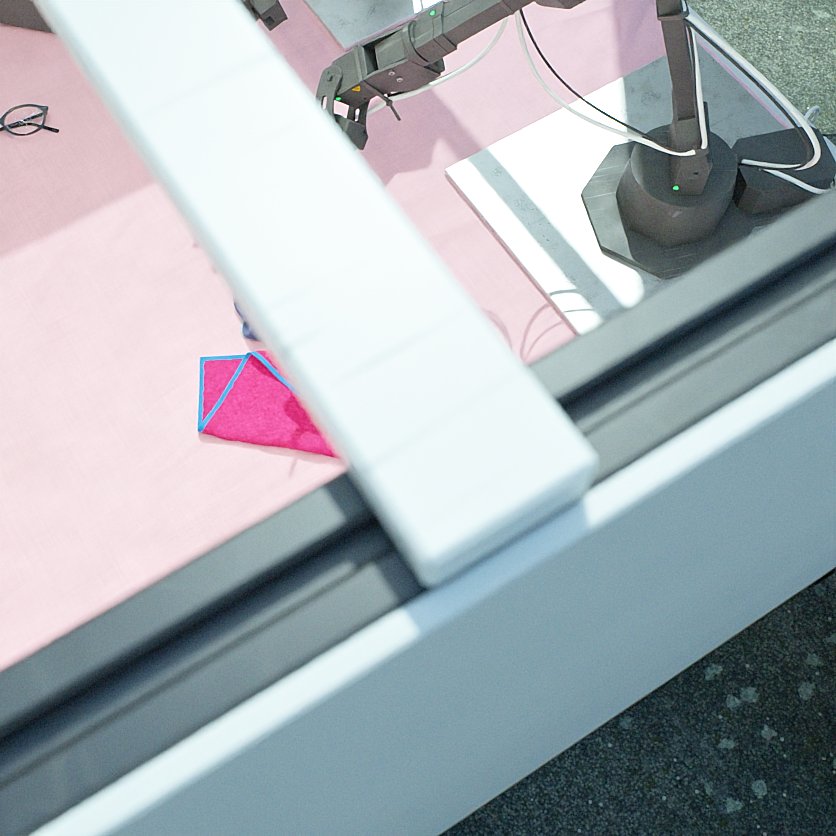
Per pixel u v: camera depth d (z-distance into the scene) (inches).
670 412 8.02
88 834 6.84
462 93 54.75
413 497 7.11
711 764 68.21
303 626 7.39
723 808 67.06
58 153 53.75
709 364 8.18
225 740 7.07
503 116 54.04
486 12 39.35
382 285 7.83
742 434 7.96
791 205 50.32
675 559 11.84
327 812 13.00
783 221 8.73
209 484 45.80
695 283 8.50
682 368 8.47
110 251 51.11
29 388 48.03
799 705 69.64
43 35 57.22
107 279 50.43
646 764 68.31
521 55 55.75
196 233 8.40
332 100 43.42
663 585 13.31
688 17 38.64
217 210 8.15
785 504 13.57
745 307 8.69
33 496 45.77
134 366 48.38
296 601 7.74
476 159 52.45
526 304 49.25
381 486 7.16
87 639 7.39
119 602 7.50
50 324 49.45
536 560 7.56
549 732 25.70
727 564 15.86
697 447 7.89
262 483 45.76
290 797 10.19
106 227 51.72
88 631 7.41
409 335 7.64
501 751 21.63
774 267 8.54
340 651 7.31
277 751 7.87
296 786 9.82
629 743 68.89
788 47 93.82
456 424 7.33
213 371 48.08
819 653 71.05
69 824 6.87
